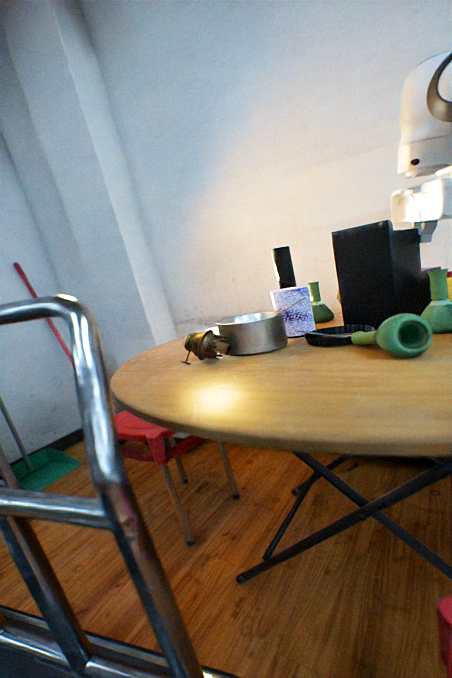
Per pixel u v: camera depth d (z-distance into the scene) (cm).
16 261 179.4
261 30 104.3
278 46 103.6
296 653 71.1
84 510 33.7
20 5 126.8
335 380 40.9
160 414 39.2
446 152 54.3
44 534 122.7
